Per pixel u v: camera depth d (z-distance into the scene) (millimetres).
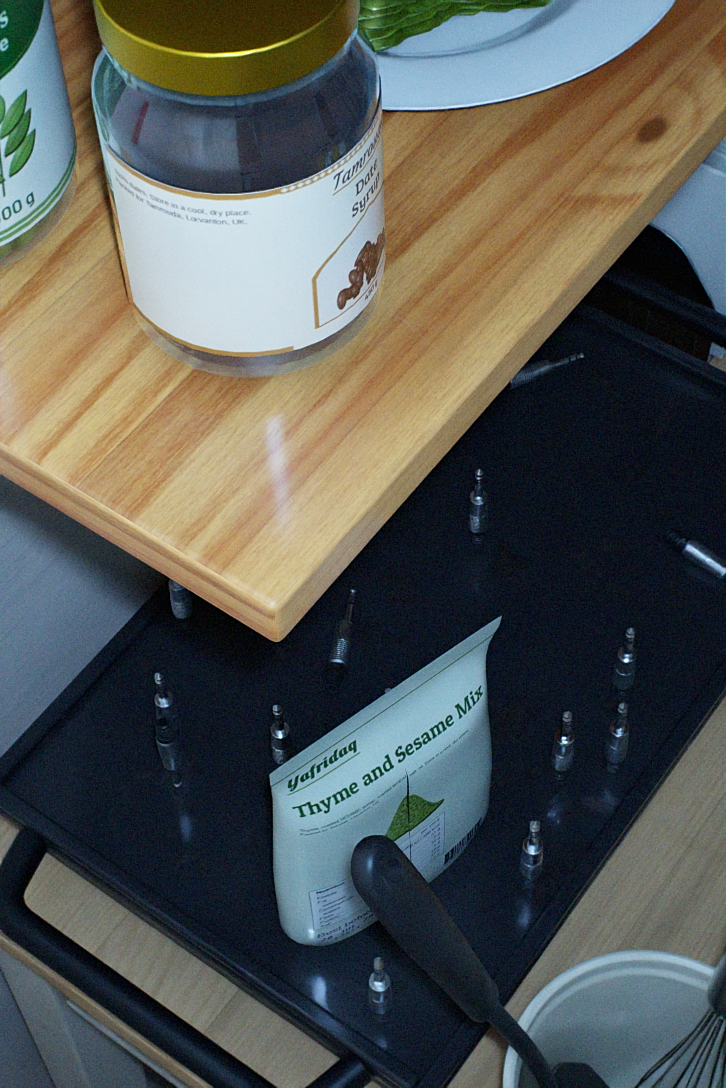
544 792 988
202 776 998
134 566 1080
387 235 592
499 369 567
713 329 1173
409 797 860
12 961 1097
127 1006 926
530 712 1015
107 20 473
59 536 993
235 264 515
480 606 1056
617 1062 925
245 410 552
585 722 1011
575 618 1049
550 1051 876
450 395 554
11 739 1057
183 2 475
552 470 1109
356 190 516
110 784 997
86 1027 1167
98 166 613
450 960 736
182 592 1020
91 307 578
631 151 611
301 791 815
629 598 1056
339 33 478
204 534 527
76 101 632
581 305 1173
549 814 980
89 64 642
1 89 535
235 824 982
